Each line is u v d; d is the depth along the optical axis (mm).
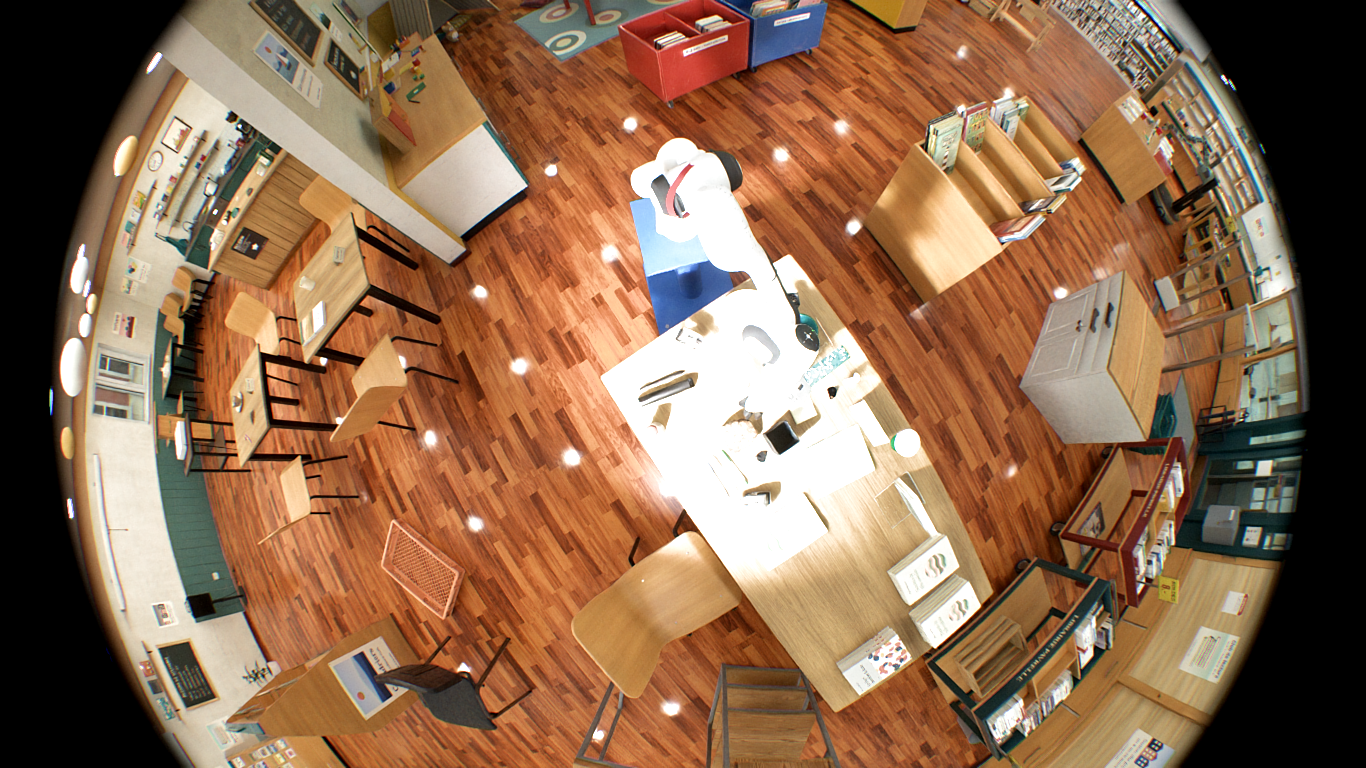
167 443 1670
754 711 1402
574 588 1979
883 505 1205
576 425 2087
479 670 1947
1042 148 1289
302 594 2118
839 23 2352
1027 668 992
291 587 2136
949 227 1446
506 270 2241
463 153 1670
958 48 2256
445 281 2278
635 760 1794
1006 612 1555
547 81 2454
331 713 1028
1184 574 935
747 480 1255
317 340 1507
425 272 2306
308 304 1550
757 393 1005
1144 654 872
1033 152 1370
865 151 2158
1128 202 1795
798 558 1209
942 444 1909
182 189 1424
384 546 2099
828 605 1177
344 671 1345
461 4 2608
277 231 2169
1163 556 840
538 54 2528
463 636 1985
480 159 1784
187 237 1961
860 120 2192
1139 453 1681
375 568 2086
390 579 2068
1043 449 1826
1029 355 1908
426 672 1365
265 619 2130
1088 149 1952
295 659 2047
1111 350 1135
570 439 2081
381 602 2053
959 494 1862
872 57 2273
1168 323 1734
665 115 2300
